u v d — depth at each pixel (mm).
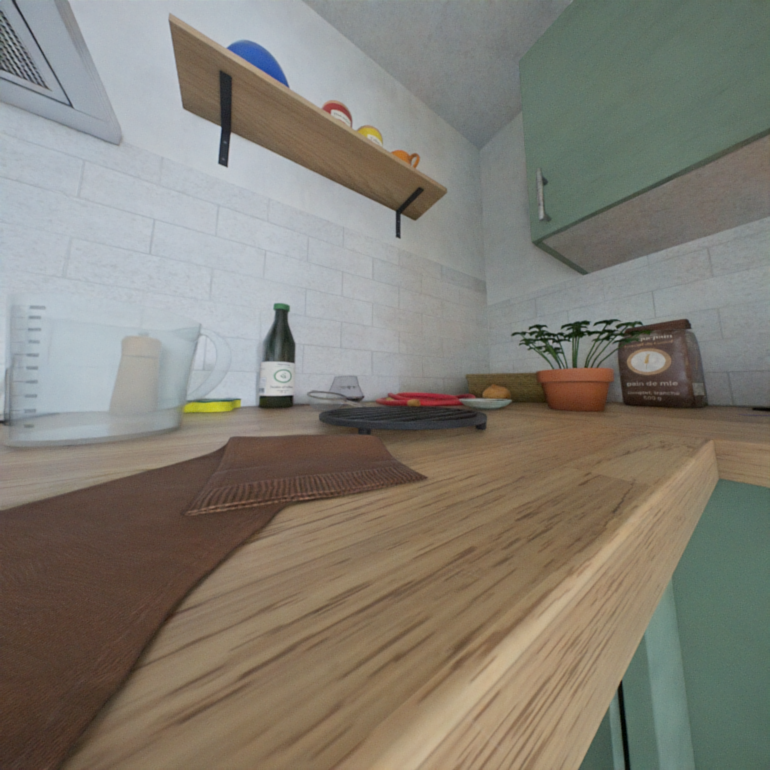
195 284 518
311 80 726
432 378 865
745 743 195
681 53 422
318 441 144
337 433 218
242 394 545
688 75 414
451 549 61
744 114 364
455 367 937
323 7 747
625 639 62
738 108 369
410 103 954
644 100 458
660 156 435
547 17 767
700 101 401
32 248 403
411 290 853
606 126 504
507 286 1027
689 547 225
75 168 438
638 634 67
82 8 469
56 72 362
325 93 748
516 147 1035
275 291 605
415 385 820
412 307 846
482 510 81
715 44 392
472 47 835
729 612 205
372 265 773
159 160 505
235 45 484
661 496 94
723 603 208
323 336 661
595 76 526
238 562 57
